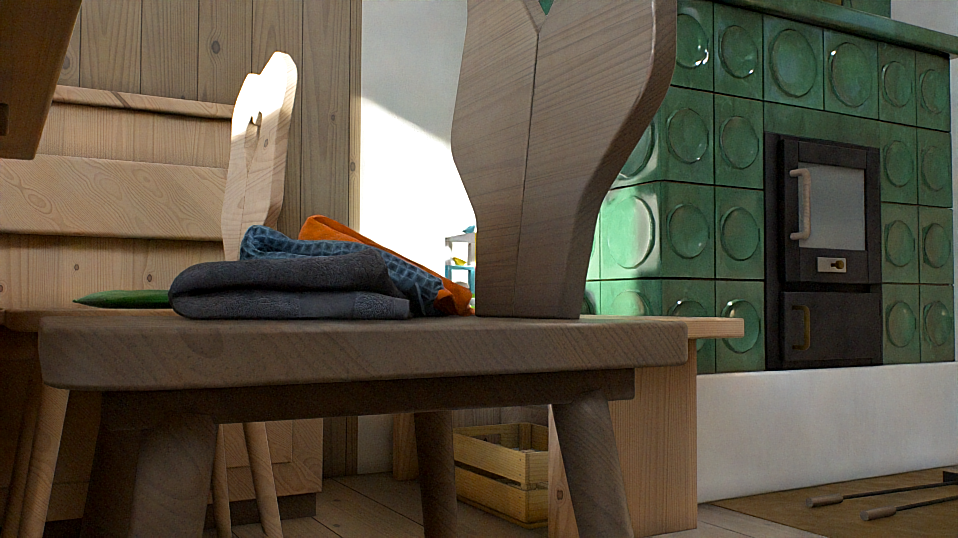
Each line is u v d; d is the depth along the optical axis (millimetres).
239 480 1777
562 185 674
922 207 2507
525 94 747
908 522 1847
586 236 660
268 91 1510
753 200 2167
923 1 3155
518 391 559
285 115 1440
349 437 2350
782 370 2198
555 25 716
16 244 1947
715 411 2050
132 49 2106
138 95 2063
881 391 2356
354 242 664
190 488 456
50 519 1603
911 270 2476
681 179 2048
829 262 2246
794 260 2190
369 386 512
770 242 2184
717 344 2089
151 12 2130
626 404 1715
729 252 2122
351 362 456
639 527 1721
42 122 1223
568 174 668
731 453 2071
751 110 2174
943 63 2584
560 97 694
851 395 2294
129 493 692
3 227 1896
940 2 3098
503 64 791
